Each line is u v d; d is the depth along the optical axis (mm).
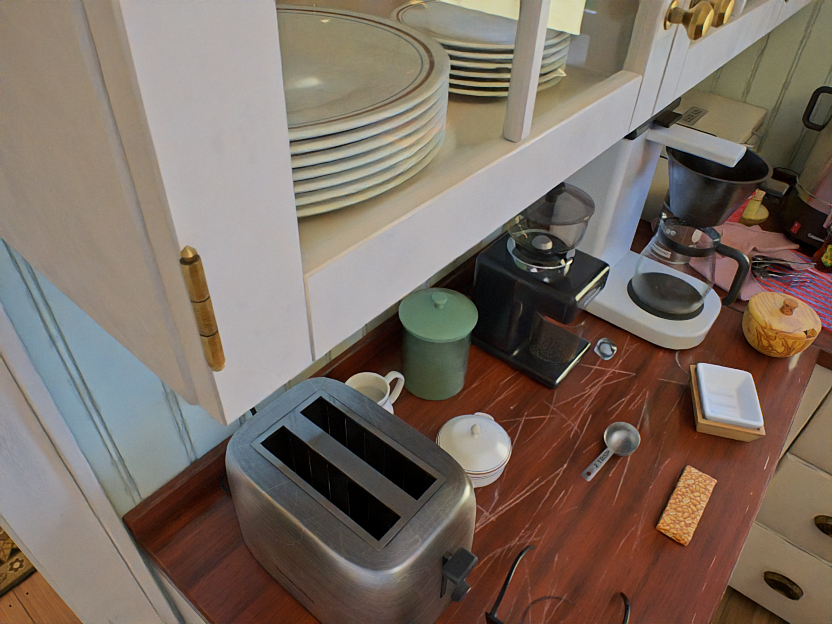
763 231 1337
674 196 931
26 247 339
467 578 710
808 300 1148
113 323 294
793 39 1342
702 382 904
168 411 694
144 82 167
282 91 207
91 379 588
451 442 766
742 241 1298
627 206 1020
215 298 226
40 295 511
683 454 861
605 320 1085
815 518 1249
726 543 754
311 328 285
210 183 201
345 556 529
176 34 168
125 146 188
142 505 715
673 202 943
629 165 923
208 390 254
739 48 739
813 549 1295
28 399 515
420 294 887
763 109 1426
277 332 265
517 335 951
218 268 221
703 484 804
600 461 834
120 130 185
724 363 1010
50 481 581
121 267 243
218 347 228
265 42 193
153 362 281
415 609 571
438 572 575
